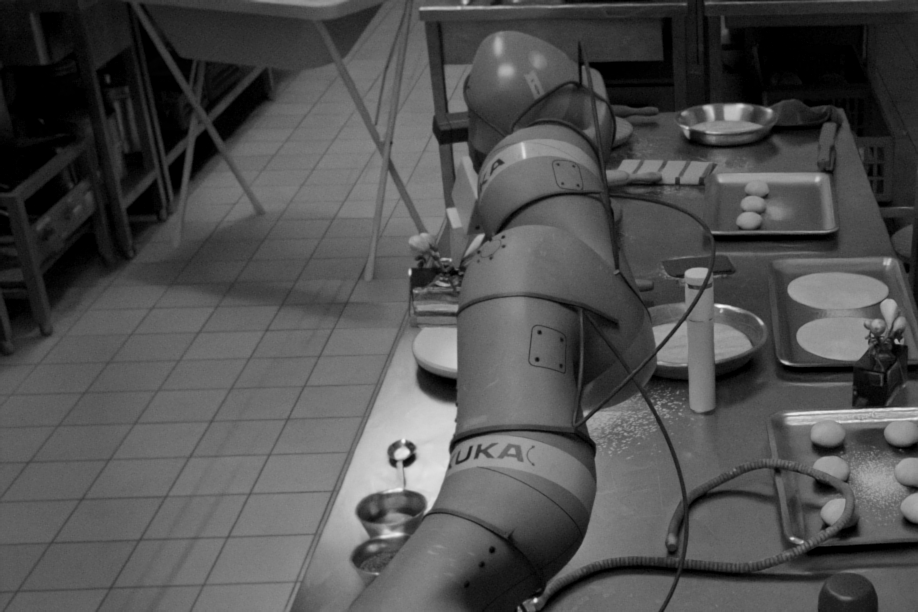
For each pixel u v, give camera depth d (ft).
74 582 10.761
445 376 7.314
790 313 8.109
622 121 11.086
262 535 11.316
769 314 8.124
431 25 14.713
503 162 5.103
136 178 16.950
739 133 10.761
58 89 18.390
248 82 21.043
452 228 6.284
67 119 16.472
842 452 6.695
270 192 18.537
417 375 7.478
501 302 4.432
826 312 8.116
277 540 11.247
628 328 4.716
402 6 28.251
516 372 4.368
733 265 8.777
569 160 5.100
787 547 6.013
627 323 4.712
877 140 15.611
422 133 20.757
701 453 6.724
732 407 7.130
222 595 10.596
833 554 5.963
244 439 12.701
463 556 4.114
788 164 10.490
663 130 11.263
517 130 5.538
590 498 4.406
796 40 19.691
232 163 17.183
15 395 13.499
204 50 15.696
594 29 14.942
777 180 10.071
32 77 18.270
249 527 11.419
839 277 8.549
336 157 19.803
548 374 4.391
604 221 5.078
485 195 5.105
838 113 11.344
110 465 12.314
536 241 4.532
